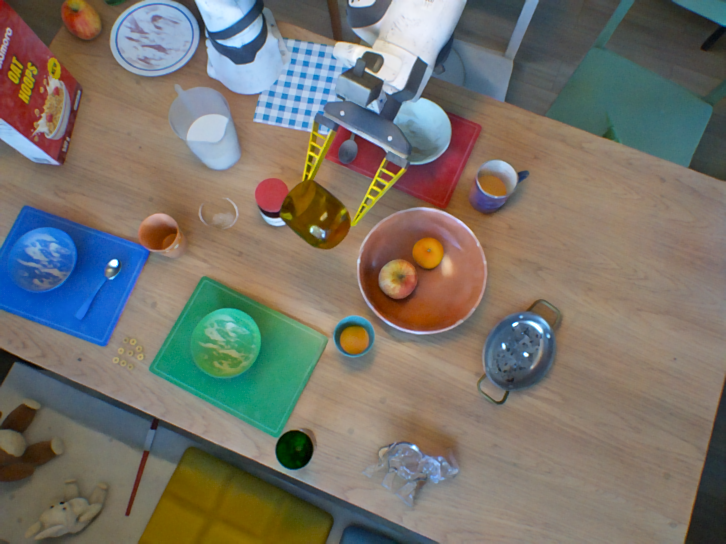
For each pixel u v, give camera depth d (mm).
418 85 684
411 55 670
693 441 989
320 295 1051
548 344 1017
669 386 1013
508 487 969
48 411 1297
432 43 677
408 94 682
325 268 1064
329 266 1065
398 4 671
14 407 1299
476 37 2054
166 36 1177
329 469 975
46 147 1050
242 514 1206
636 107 1485
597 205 1098
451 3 661
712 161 1936
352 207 1095
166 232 1060
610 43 2050
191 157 1119
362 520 1242
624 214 1093
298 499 1229
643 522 957
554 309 1011
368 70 661
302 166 1115
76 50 1178
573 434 991
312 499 1252
